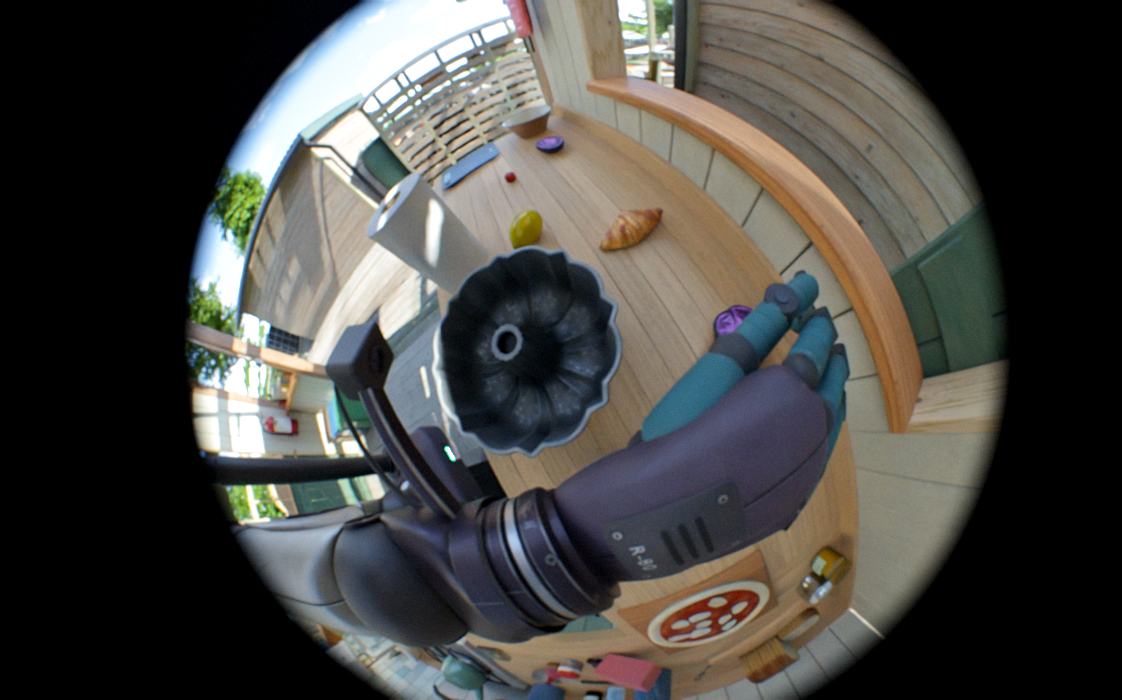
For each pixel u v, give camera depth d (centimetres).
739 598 16.9
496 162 52.1
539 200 43.7
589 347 33.3
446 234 29.0
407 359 144.5
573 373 33.0
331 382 93.0
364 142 114.9
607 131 42.2
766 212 23.1
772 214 22.3
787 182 15.5
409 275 167.7
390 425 5.4
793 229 20.2
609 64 25.1
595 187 42.6
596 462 7.3
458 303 30.2
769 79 25.3
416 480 5.1
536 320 35.5
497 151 51.6
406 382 139.9
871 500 10.8
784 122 38.1
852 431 18.6
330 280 173.6
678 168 34.4
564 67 30.9
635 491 5.4
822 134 26.9
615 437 31.1
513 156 51.5
